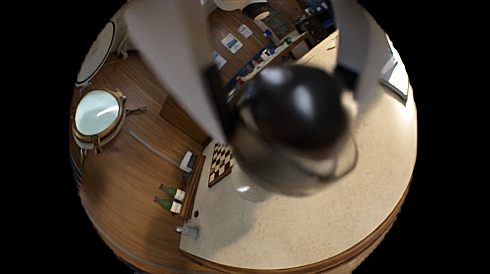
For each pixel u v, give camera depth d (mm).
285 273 66
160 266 122
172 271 136
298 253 85
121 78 473
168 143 628
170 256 205
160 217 322
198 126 771
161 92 842
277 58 1078
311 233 97
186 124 754
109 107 308
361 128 120
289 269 69
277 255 101
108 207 134
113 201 177
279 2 1216
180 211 343
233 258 137
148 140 514
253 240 149
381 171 62
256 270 94
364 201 66
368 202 60
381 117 86
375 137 90
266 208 183
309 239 92
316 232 93
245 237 164
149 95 694
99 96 238
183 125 756
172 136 689
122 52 454
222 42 1850
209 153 665
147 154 464
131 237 139
